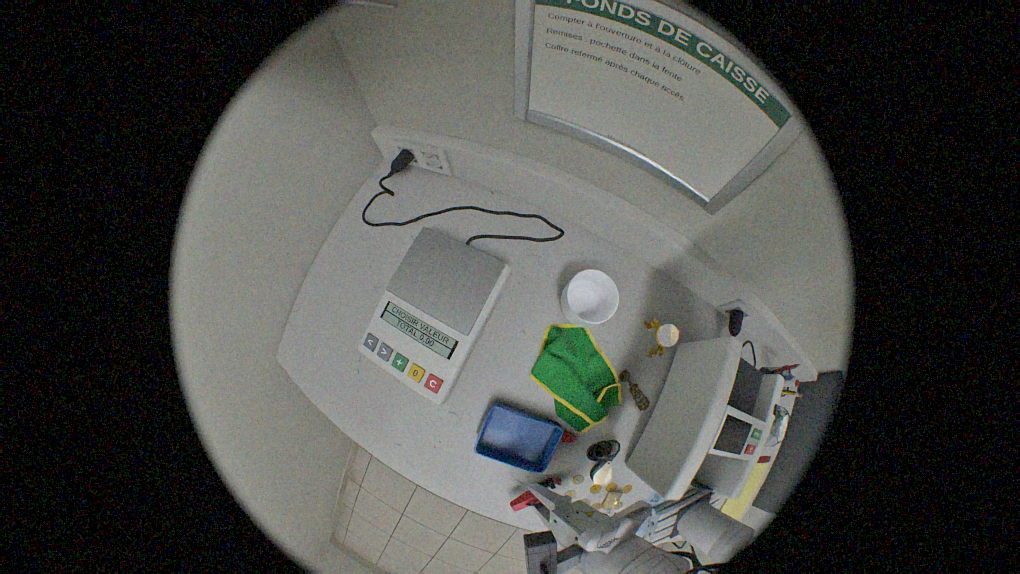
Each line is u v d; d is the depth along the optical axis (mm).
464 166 437
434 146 402
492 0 112
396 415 379
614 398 383
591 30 123
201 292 148
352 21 119
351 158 416
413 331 369
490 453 346
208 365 169
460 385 395
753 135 118
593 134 265
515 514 334
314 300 426
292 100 181
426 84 279
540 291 432
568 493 343
